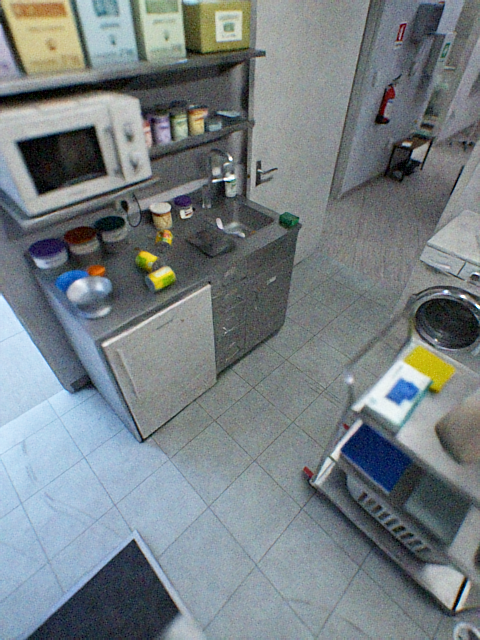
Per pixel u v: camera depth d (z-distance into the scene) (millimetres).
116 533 1565
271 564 1489
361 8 1963
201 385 1985
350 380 1036
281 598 1407
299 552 1522
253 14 1520
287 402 2068
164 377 1667
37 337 1724
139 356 1448
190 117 1489
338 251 3250
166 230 1629
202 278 1485
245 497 1682
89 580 1395
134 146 1176
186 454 1832
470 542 1158
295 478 1750
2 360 2267
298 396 2099
